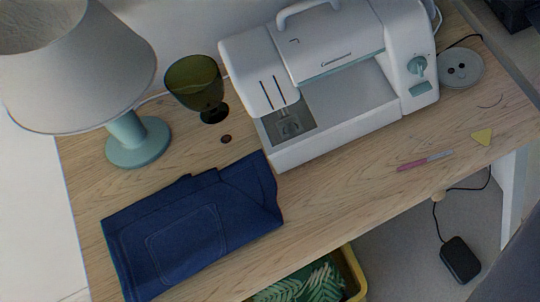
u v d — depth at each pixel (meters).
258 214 1.256
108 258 1.233
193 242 1.224
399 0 1.232
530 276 1.229
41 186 1.529
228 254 1.229
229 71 1.137
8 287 1.712
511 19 1.509
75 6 1.196
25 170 1.473
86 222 1.279
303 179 1.320
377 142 1.370
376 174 1.323
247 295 1.196
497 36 1.559
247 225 1.233
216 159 1.355
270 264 1.214
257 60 1.144
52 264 1.735
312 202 1.288
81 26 1.057
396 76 1.280
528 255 1.244
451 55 1.503
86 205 1.301
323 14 1.210
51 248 1.691
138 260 1.209
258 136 1.387
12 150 1.418
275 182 1.315
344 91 1.346
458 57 1.502
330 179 1.318
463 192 2.119
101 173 1.343
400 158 1.344
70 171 1.348
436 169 1.326
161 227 1.247
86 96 1.100
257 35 1.180
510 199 1.660
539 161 1.668
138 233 1.241
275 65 1.140
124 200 1.304
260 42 1.170
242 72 1.128
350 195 1.295
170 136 1.386
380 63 1.361
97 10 1.098
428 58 1.285
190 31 1.428
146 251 1.220
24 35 1.192
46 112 1.096
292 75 1.159
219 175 1.319
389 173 1.323
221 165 1.346
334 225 1.257
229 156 1.358
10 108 1.116
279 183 1.316
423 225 2.052
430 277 1.950
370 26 1.189
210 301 1.177
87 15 1.069
